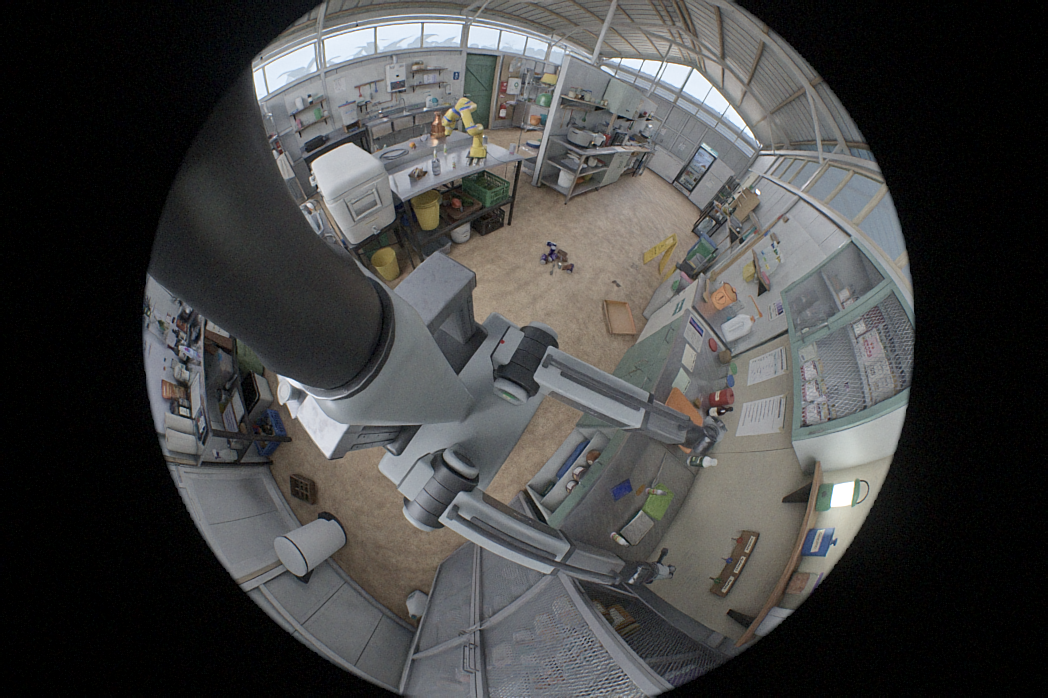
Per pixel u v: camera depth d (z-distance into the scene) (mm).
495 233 2305
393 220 1234
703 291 1295
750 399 738
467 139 1565
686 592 247
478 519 284
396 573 771
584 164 2575
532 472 1397
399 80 1609
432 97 2314
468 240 2190
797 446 246
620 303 2211
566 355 444
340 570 577
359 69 996
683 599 226
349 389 71
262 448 767
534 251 2290
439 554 962
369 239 1178
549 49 2449
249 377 874
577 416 1642
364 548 803
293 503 729
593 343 1950
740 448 608
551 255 2226
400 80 1620
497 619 284
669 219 3584
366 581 627
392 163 1234
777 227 1118
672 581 336
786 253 896
